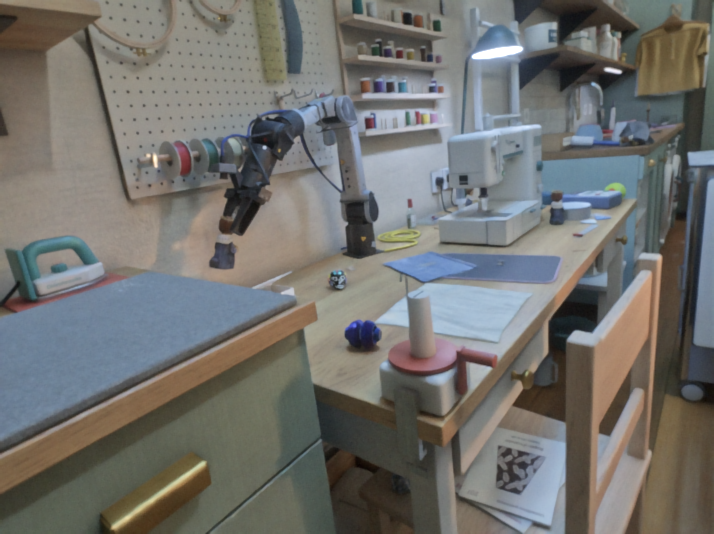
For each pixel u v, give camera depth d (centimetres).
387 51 139.5
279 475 54.9
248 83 104.2
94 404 35.7
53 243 67.8
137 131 85.3
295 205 121.4
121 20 81.5
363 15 127.6
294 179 120.4
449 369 52.4
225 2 97.9
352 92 136.2
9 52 70.6
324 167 129.2
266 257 114.9
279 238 117.8
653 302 74.2
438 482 57.5
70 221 79.2
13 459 31.3
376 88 137.4
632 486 77.0
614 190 156.6
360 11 126.7
